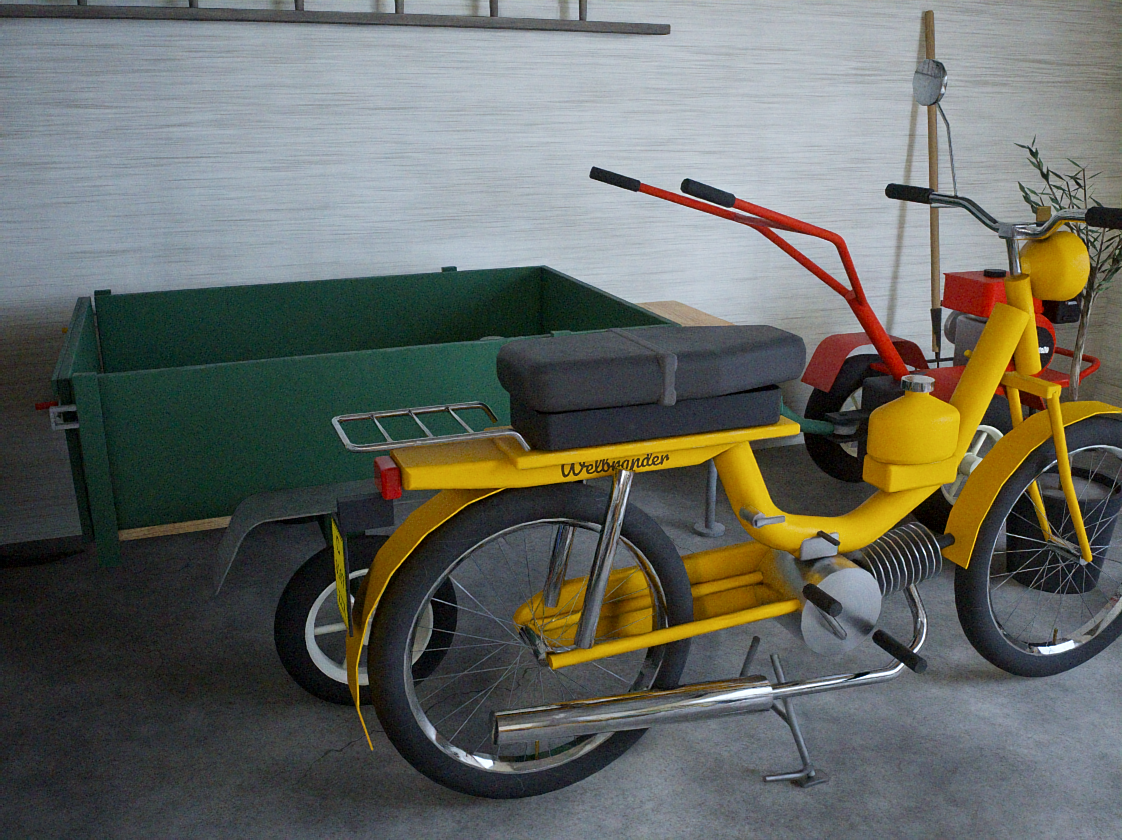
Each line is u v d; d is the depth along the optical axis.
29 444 2.876
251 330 2.761
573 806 1.818
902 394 2.982
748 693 1.751
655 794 1.849
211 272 2.931
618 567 2.774
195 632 2.427
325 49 2.884
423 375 2.087
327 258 3.034
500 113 3.101
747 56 3.329
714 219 3.436
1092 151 3.921
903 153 3.626
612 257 3.345
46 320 2.811
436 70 3.004
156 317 2.668
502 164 3.143
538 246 3.249
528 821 1.780
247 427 1.993
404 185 3.057
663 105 3.273
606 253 3.334
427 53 2.983
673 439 1.652
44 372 2.843
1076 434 2.038
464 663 2.295
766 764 1.932
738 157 3.409
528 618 1.827
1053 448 2.024
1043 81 3.759
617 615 1.890
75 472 1.908
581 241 3.294
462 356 2.105
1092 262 4.062
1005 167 3.796
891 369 3.021
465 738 2.019
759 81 3.366
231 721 2.071
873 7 3.440
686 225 3.406
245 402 1.978
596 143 3.228
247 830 1.753
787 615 1.879
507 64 3.070
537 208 3.216
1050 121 3.815
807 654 2.325
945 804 1.810
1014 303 1.920
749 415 1.693
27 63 2.637
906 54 3.530
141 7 2.622
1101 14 3.775
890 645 1.853
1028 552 2.613
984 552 2.027
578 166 3.227
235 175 2.887
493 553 2.864
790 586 1.877
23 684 2.197
